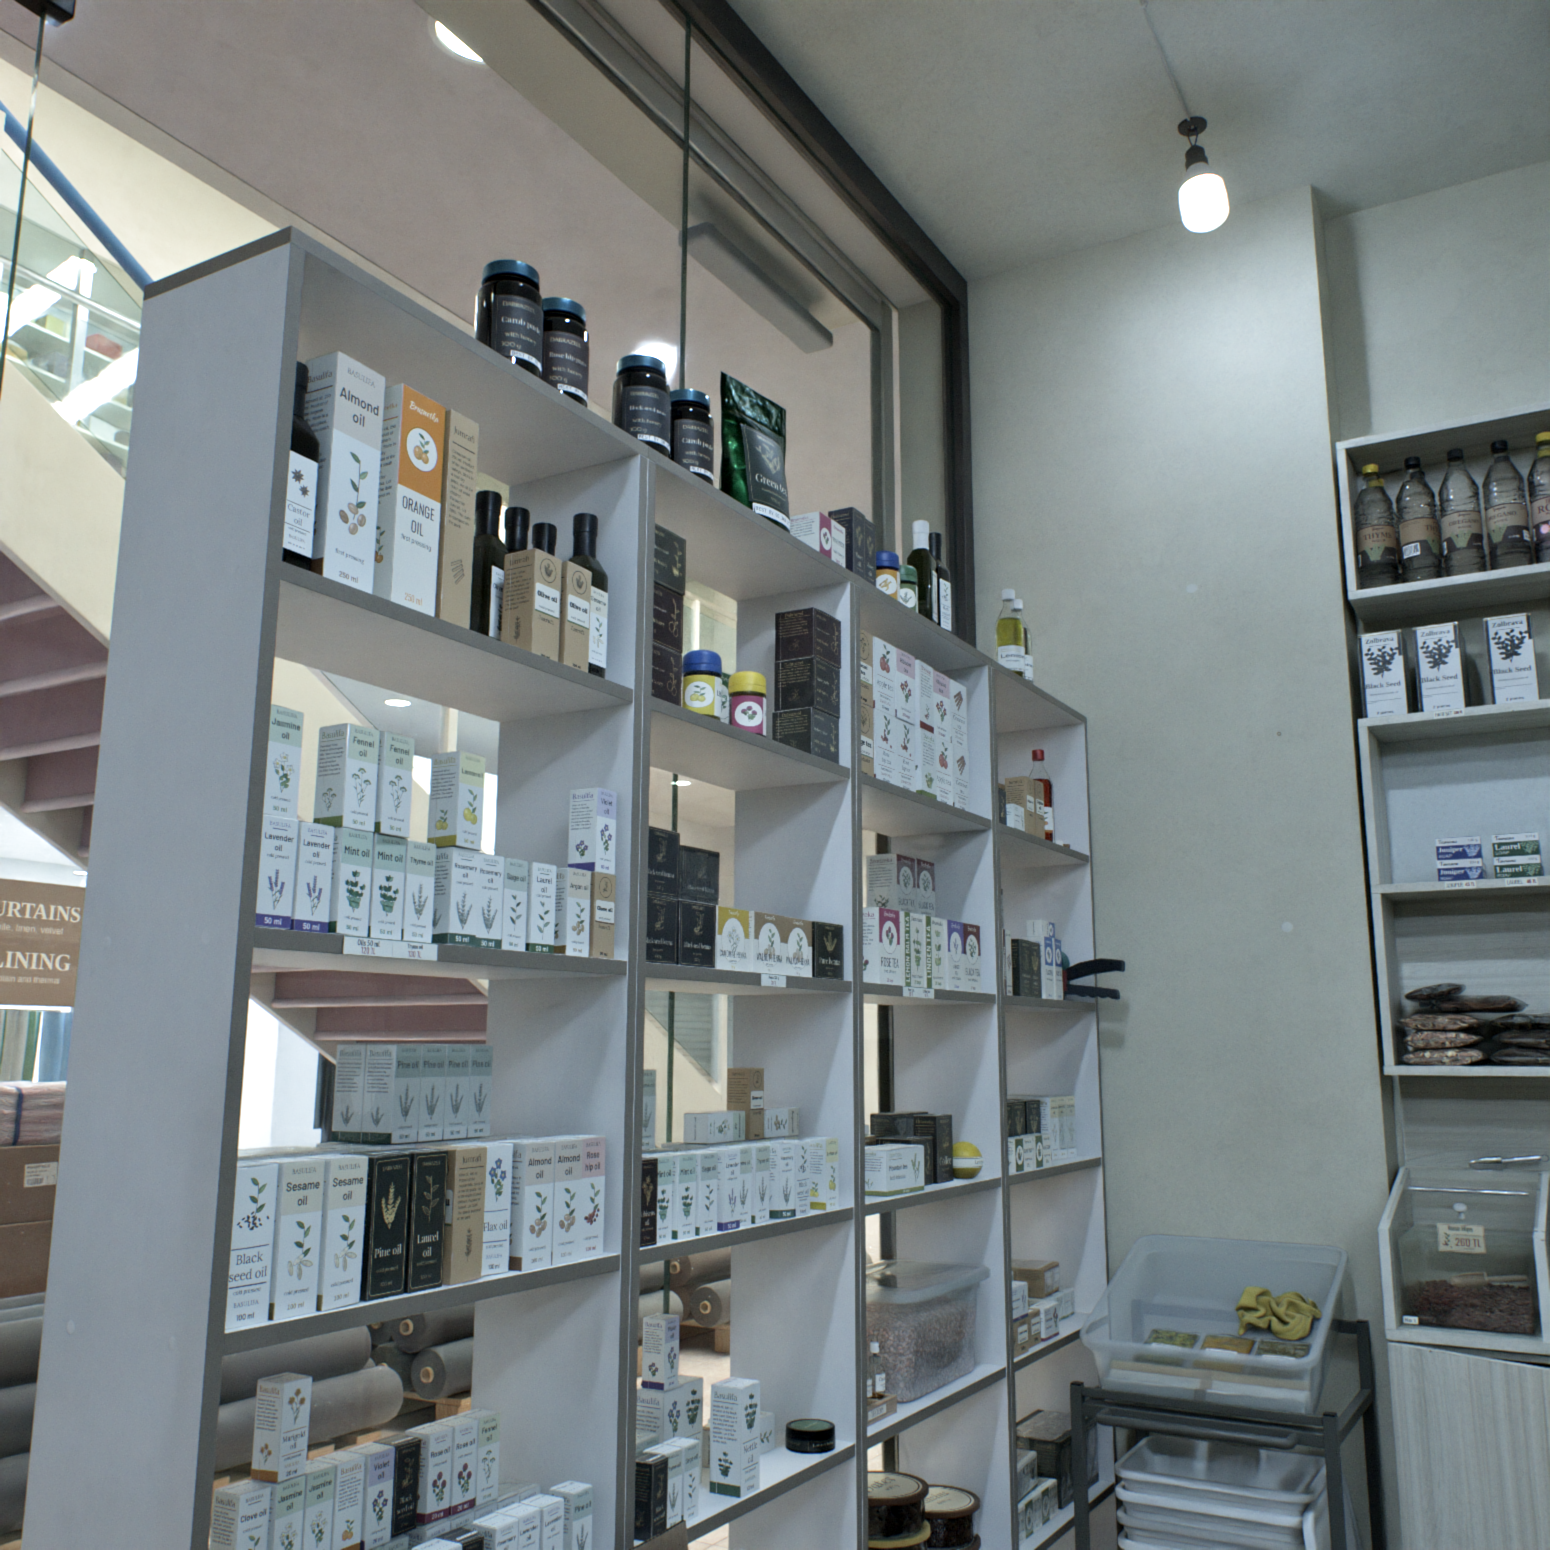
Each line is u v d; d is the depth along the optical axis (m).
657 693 1.823
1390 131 3.089
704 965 1.845
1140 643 3.297
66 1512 1.190
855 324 3.917
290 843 1.273
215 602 1.296
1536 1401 2.343
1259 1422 2.506
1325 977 2.971
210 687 1.279
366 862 1.348
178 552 1.336
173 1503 1.129
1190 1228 3.022
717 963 1.874
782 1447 2.014
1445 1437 2.451
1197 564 3.260
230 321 1.357
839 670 2.260
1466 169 3.222
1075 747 3.282
